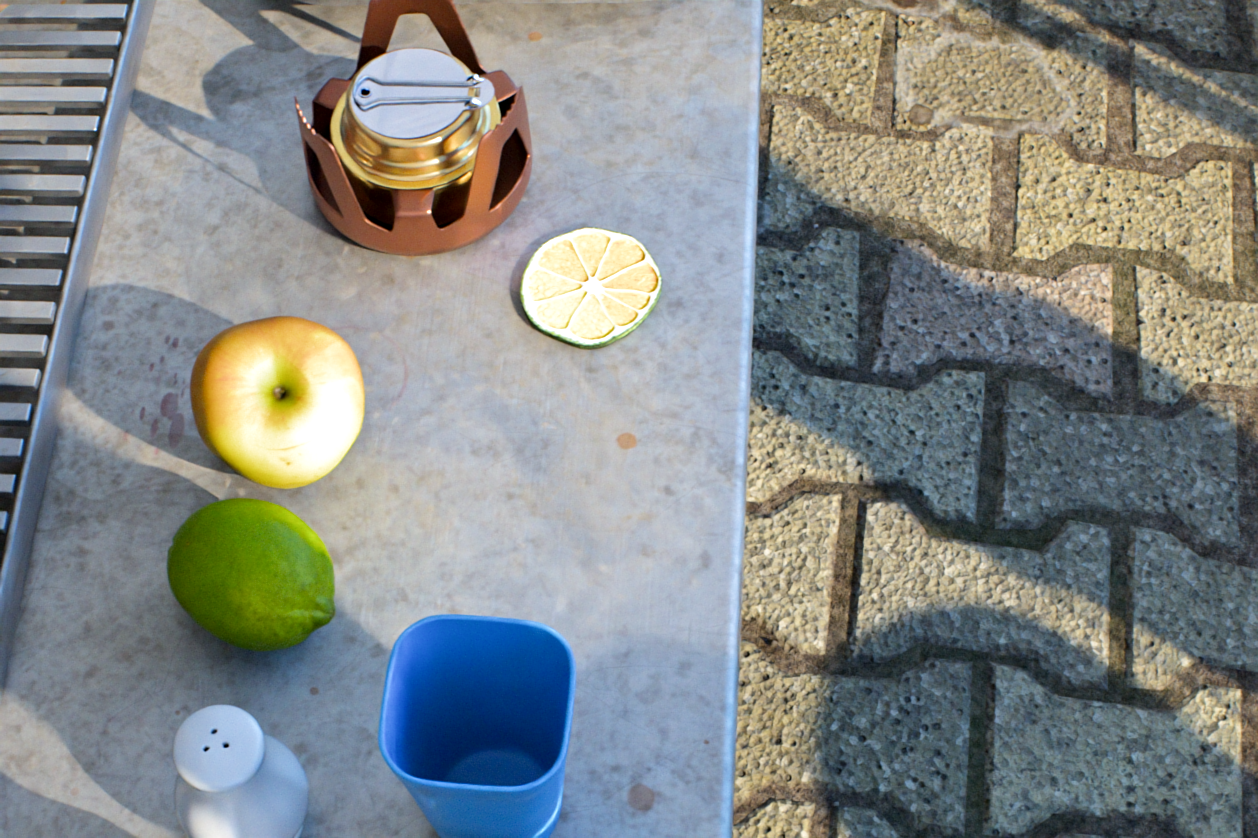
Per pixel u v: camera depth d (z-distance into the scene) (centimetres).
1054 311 181.2
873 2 196.9
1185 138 189.7
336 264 88.9
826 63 193.2
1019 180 187.4
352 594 82.2
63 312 85.0
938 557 170.8
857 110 190.8
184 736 71.2
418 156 85.5
